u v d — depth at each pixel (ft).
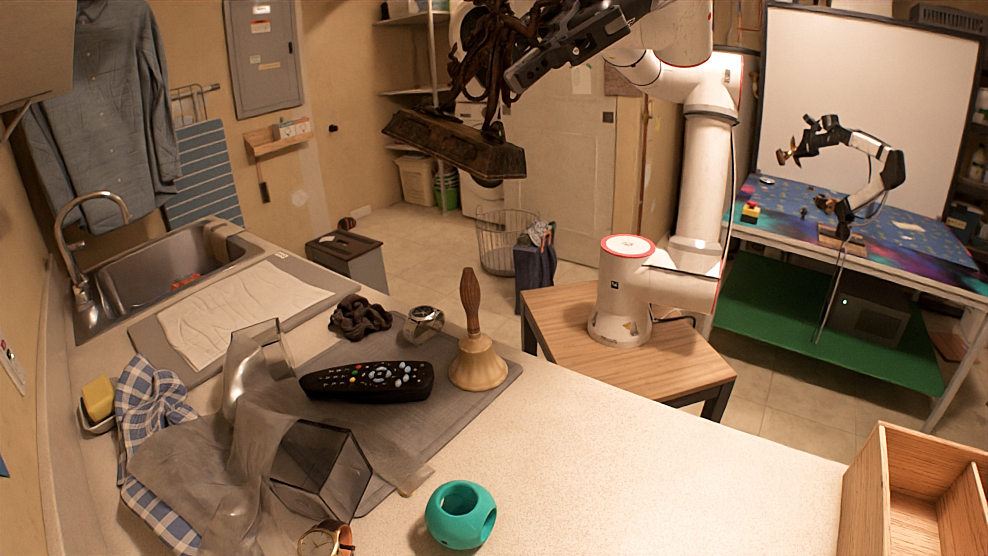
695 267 2.607
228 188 5.671
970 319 5.613
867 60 5.193
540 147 8.825
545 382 1.909
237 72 5.408
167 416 1.488
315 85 9.932
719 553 1.087
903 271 3.769
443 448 1.592
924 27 4.231
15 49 0.575
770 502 1.213
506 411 1.762
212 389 1.861
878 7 5.222
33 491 0.810
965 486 0.836
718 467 1.395
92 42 2.630
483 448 1.588
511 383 1.910
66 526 0.809
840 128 4.067
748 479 1.321
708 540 1.137
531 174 9.240
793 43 5.946
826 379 5.571
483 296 8.464
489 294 8.522
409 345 2.168
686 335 3.102
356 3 10.452
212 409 1.735
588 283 3.877
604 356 2.962
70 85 1.323
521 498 1.375
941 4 5.140
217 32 4.927
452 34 9.773
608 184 8.256
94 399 1.512
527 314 3.671
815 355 5.043
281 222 6.861
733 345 6.619
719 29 8.672
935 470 0.955
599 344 3.086
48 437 1.063
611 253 2.811
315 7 9.116
